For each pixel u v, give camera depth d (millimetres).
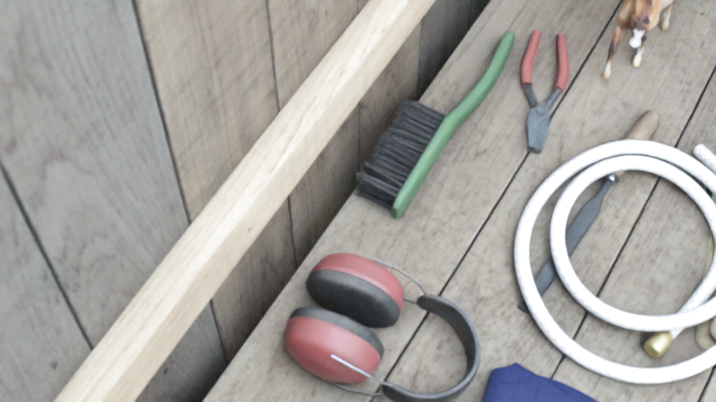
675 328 1096
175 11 786
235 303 1170
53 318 829
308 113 1039
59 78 695
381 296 1079
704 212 1190
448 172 1240
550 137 1262
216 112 922
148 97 809
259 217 1019
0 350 778
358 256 1099
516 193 1223
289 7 955
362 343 1053
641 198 1216
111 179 815
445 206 1216
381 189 1190
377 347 1066
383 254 1185
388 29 1098
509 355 1119
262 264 1190
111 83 754
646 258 1175
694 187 1197
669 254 1177
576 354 1101
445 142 1241
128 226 873
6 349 785
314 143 1059
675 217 1201
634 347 1119
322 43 1058
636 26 1172
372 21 1098
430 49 1378
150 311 931
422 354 1122
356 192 1228
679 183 1204
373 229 1202
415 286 1164
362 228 1203
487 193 1224
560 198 1192
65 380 893
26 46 648
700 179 1199
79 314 865
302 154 1044
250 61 936
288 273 1281
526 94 1296
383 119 1336
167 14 778
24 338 802
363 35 1089
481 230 1201
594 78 1307
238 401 1099
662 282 1159
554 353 1118
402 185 1192
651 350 1102
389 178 1196
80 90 723
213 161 961
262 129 1025
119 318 928
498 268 1173
